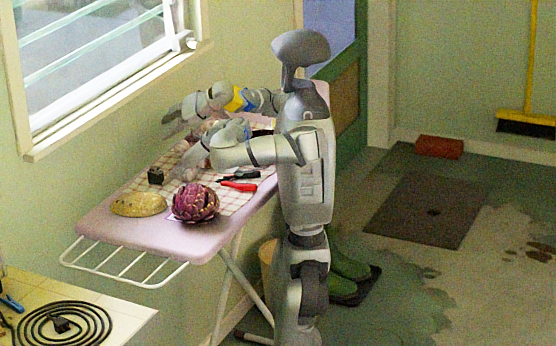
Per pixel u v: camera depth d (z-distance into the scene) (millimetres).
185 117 2533
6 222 2261
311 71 5619
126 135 2638
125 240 2304
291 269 2425
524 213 3932
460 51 4328
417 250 3756
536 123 4173
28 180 2307
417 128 4605
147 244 2274
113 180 2619
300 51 2188
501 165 4341
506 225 3860
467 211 3980
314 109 2252
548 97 4180
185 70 2851
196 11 2852
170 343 3047
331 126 2237
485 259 3648
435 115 4525
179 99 2849
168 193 2494
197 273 3125
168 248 2247
